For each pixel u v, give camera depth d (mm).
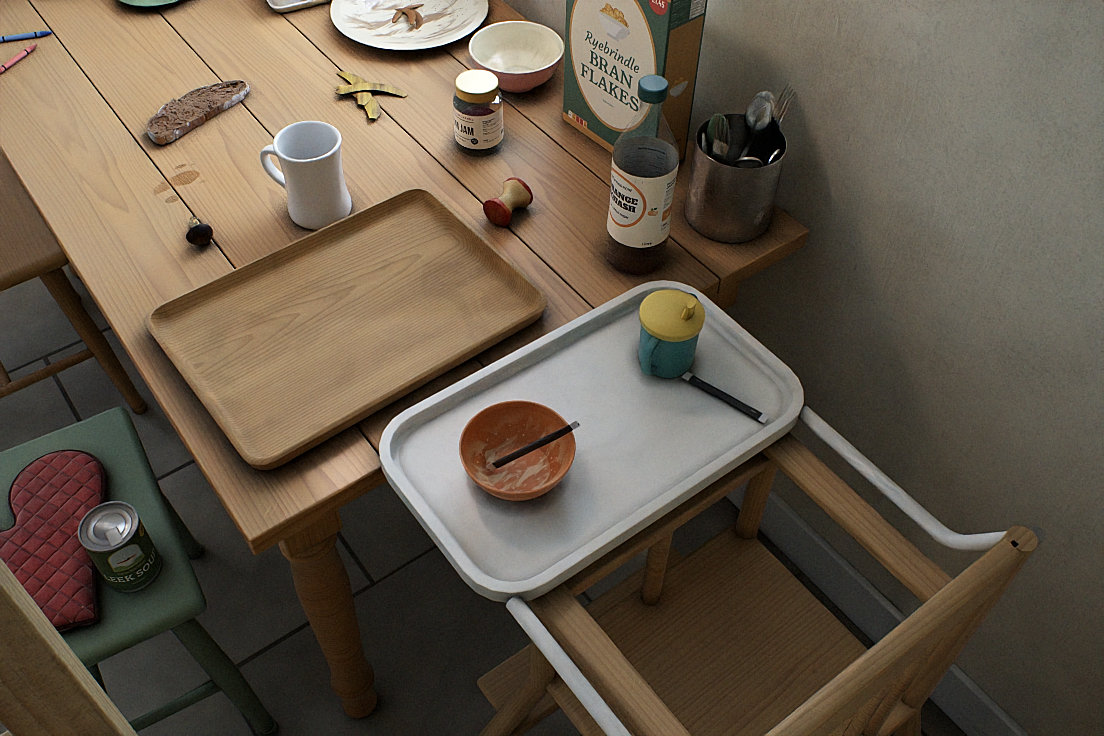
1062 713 1508
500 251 1371
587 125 1527
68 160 1480
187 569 1385
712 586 1271
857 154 1340
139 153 1494
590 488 1101
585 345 1237
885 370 1487
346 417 1146
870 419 1566
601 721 927
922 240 1315
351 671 1561
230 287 1299
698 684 1187
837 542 1794
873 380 1519
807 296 1556
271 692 1737
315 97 1594
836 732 945
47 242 1802
